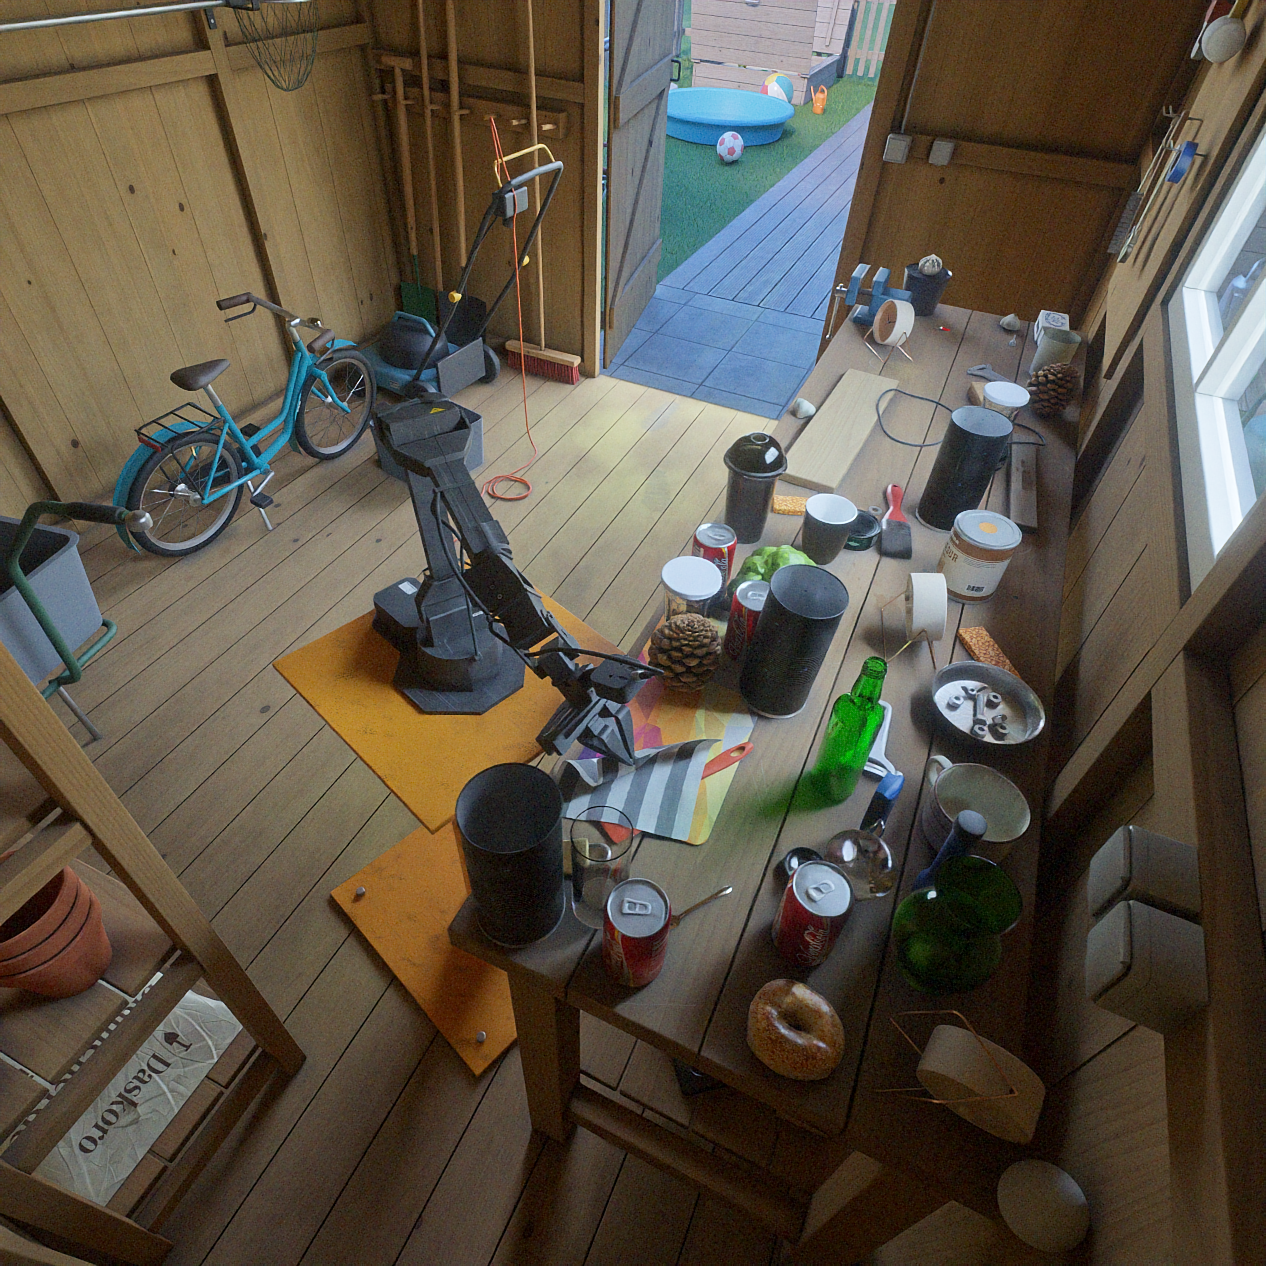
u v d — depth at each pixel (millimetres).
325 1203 1403
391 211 3545
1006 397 1586
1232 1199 451
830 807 1000
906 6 2377
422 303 3663
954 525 1256
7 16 2090
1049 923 988
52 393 2482
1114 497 1403
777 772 1035
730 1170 1297
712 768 1020
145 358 2720
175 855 1859
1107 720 906
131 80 2369
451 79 3021
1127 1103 669
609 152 3068
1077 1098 759
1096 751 906
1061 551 1408
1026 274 2712
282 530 2741
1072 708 1203
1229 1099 488
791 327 4159
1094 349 2034
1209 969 545
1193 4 2166
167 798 1966
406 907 1780
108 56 2331
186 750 2070
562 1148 1477
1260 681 693
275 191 2981
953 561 1267
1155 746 753
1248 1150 469
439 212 3493
